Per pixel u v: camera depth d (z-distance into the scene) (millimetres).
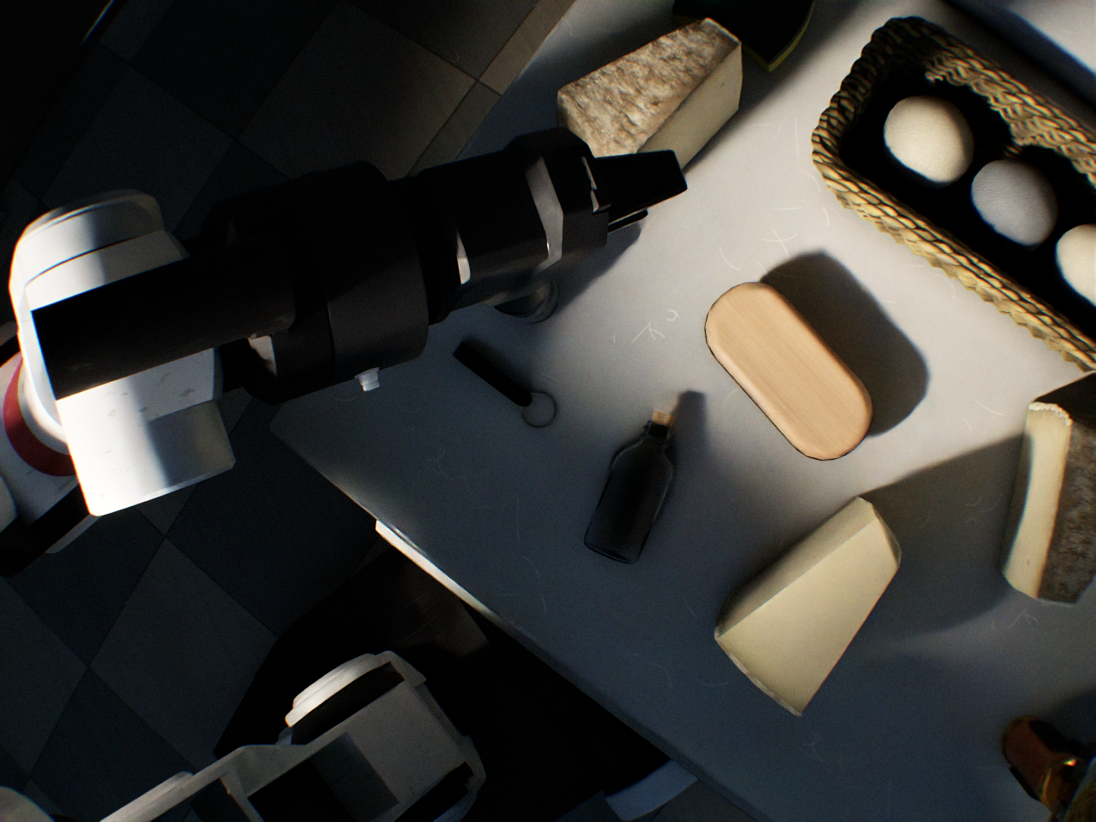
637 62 643
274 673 1602
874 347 735
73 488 611
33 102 1906
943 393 725
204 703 1807
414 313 441
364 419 799
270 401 446
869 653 731
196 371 408
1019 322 694
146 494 400
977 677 716
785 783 739
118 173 1859
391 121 1763
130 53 1864
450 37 1748
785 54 739
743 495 749
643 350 764
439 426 789
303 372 431
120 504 401
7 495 598
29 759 1881
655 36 766
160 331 369
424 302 441
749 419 749
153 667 1827
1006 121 686
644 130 641
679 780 1463
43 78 1904
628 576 762
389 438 796
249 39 1817
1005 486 716
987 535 717
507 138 784
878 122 728
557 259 456
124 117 1861
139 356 370
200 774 842
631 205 490
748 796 744
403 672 1201
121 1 1871
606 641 764
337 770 1006
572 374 772
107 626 1845
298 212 421
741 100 754
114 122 1865
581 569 768
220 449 423
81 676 1856
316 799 982
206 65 1831
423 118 1753
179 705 1816
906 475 729
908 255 731
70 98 1888
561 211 440
